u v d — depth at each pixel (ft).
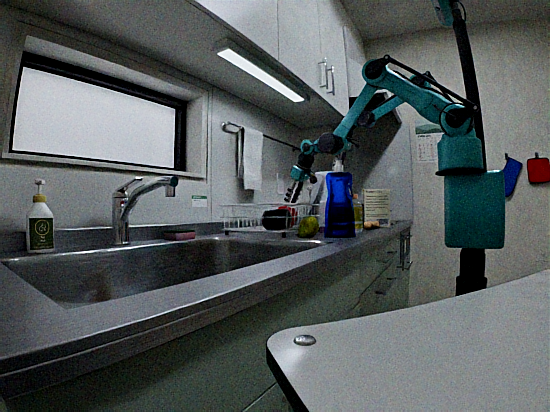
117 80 3.132
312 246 2.964
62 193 2.361
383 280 4.128
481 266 3.044
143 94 3.478
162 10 2.314
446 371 0.331
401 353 0.401
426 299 7.367
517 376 0.280
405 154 7.673
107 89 3.131
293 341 0.472
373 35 7.815
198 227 3.825
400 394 0.298
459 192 2.779
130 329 0.745
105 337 0.677
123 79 3.169
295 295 1.717
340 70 5.605
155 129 3.780
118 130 3.298
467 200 2.725
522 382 0.264
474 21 6.334
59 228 2.327
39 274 1.800
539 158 5.720
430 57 7.173
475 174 2.667
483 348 0.373
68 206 2.412
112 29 2.485
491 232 2.626
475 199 2.671
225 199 4.361
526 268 5.977
